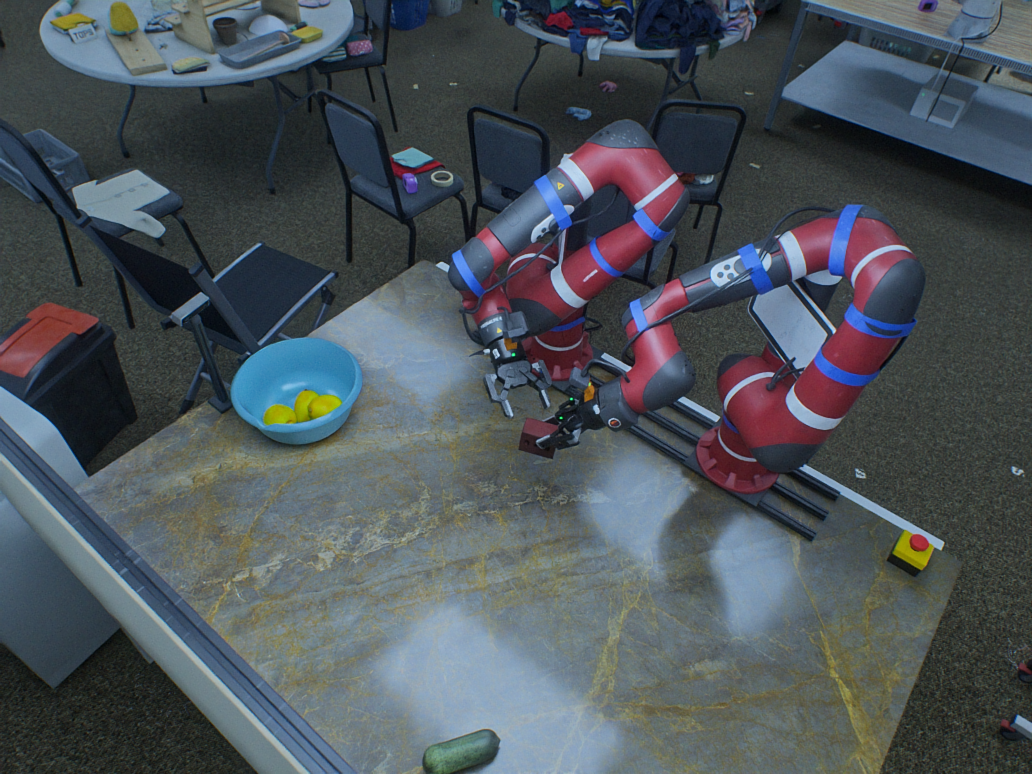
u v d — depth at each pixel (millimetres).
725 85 5225
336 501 1729
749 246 1329
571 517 1731
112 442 2780
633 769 1359
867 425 3038
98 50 3425
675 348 1339
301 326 3276
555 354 1977
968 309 3603
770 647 1535
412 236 3198
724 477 1791
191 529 1658
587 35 3761
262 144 4340
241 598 1550
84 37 3479
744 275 1296
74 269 3319
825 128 4847
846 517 1772
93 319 2523
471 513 1725
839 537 1731
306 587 1575
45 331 2468
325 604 1550
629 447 1887
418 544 1661
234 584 1571
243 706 769
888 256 1186
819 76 4856
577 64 5343
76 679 2175
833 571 1668
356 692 1429
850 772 1375
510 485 1786
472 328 2169
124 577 861
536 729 1399
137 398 2937
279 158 4242
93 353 2509
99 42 3485
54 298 3319
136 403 2919
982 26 3785
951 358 3350
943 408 3128
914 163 4583
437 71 5143
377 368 2036
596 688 1458
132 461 1778
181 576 1578
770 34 5926
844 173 4454
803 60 5600
